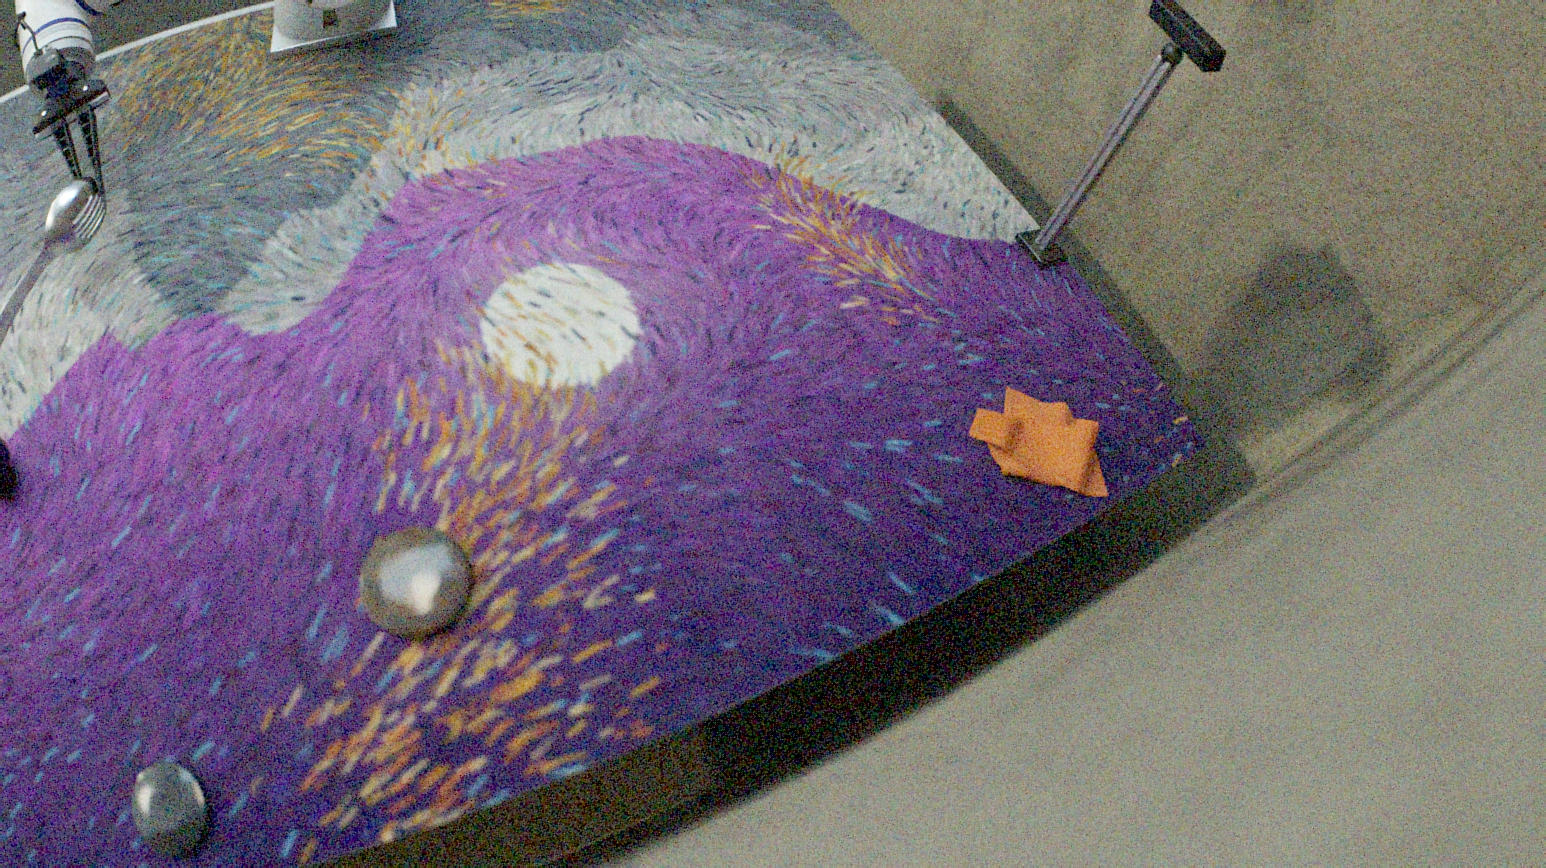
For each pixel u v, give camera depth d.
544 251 0.731
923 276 0.846
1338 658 0.115
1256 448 1.079
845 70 1.089
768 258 0.800
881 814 0.244
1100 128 1.189
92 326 0.544
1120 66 1.100
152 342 0.557
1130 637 0.336
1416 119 0.676
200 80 0.773
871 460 0.682
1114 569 1.322
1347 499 0.276
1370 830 0.056
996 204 0.973
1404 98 0.681
